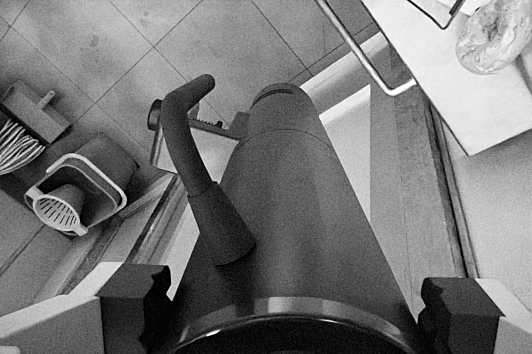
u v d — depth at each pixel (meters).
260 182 0.122
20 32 1.646
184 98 0.087
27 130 1.949
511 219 1.768
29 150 1.918
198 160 0.080
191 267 0.096
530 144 1.548
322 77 1.531
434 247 0.595
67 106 1.826
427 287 0.091
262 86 1.600
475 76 0.585
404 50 0.581
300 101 0.275
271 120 0.207
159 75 1.651
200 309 0.072
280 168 0.132
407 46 0.577
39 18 1.595
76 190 1.868
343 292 0.071
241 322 0.064
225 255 0.082
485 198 1.727
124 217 2.075
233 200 0.118
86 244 1.987
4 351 0.062
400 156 0.802
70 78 1.735
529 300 2.039
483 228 1.823
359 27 1.404
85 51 1.645
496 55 0.464
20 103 1.857
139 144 1.883
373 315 0.068
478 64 0.485
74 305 0.076
